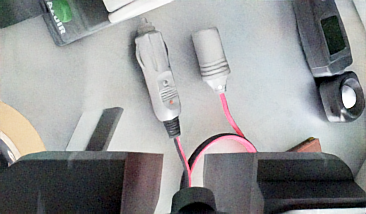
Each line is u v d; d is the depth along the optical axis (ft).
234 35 1.205
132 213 0.380
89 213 0.320
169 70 0.950
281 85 1.295
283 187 0.342
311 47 1.373
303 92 1.362
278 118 1.251
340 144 1.436
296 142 1.281
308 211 0.314
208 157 0.530
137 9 0.649
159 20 1.036
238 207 0.398
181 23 1.081
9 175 0.308
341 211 0.320
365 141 1.548
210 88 1.097
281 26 1.364
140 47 0.931
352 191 0.345
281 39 1.348
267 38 1.302
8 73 0.774
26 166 0.311
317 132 1.364
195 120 1.040
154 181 0.479
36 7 0.795
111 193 0.324
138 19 0.994
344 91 1.394
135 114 0.931
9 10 0.760
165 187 0.940
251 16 1.274
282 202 0.320
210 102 1.086
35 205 0.312
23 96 0.782
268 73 1.267
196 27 1.113
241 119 1.147
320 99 1.417
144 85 0.964
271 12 1.345
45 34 0.836
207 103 1.079
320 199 0.327
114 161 0.325
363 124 1.565
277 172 0.355
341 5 1.658
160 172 0.515
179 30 1.071
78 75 0.863
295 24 1.419
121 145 0.892
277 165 0.355
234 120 1.129
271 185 0.345
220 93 1.054
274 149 1.208
